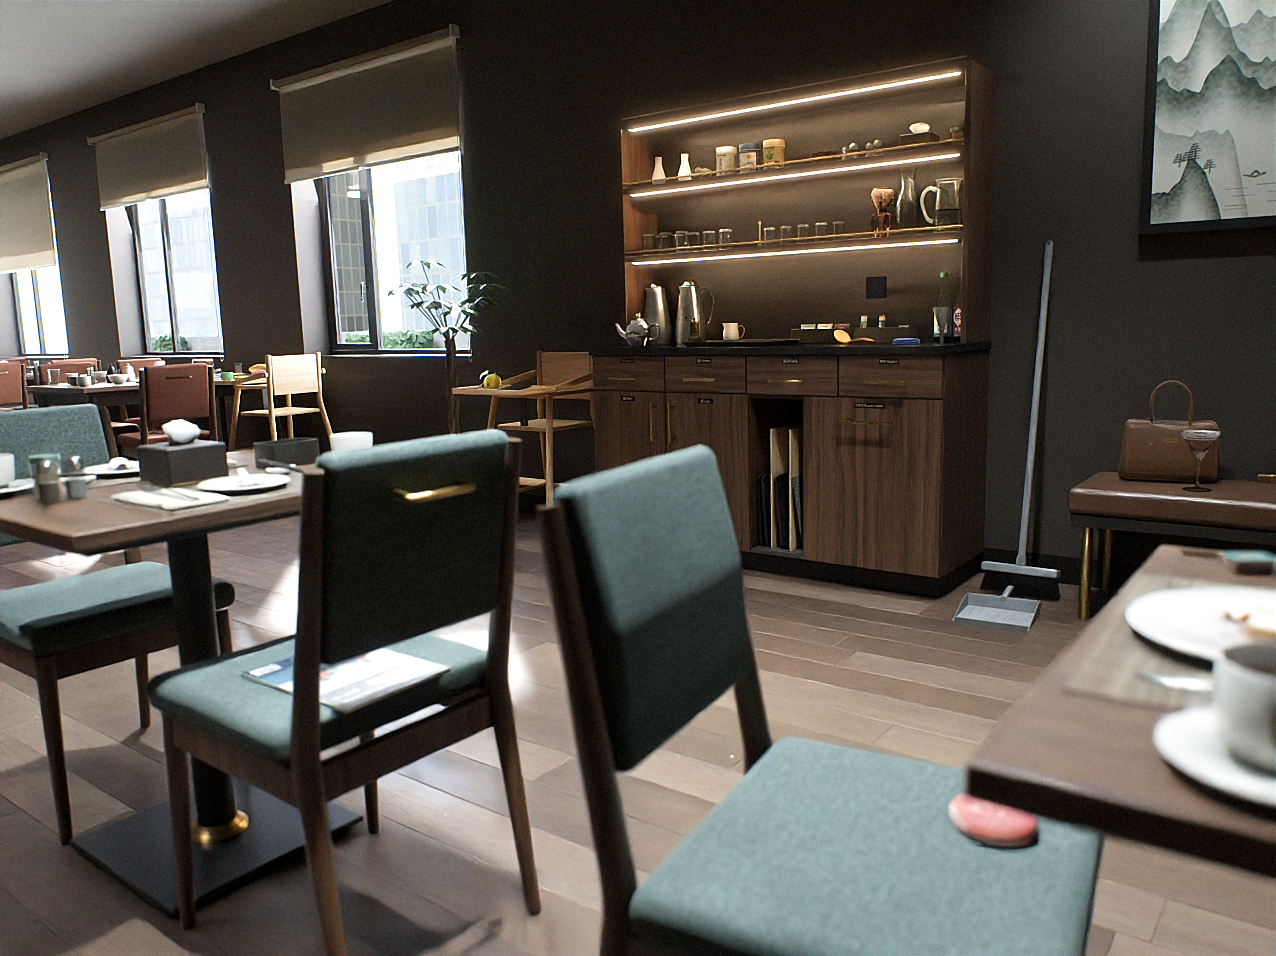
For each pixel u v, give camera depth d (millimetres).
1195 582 997
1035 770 605
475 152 5236
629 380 4187
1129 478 3283
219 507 1600
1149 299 3377
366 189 6130
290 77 6026
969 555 3724
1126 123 3341
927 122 3741
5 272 9132
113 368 5926
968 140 3410
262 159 6423
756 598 3620
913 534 3502
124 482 1890
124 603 2075
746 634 1281
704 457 1246
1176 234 3298
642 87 4527
